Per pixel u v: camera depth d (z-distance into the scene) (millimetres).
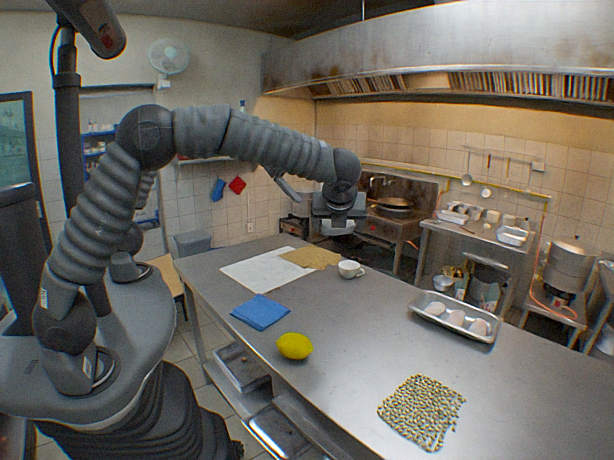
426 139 2740
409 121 2837
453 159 2563
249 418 1161
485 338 719
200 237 2808
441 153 2649
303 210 3634
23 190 403
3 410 268
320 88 3396
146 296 620
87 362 350
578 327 1344
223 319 902
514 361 652
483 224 2206
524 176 2046
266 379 1336
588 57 894
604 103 1293
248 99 3154
